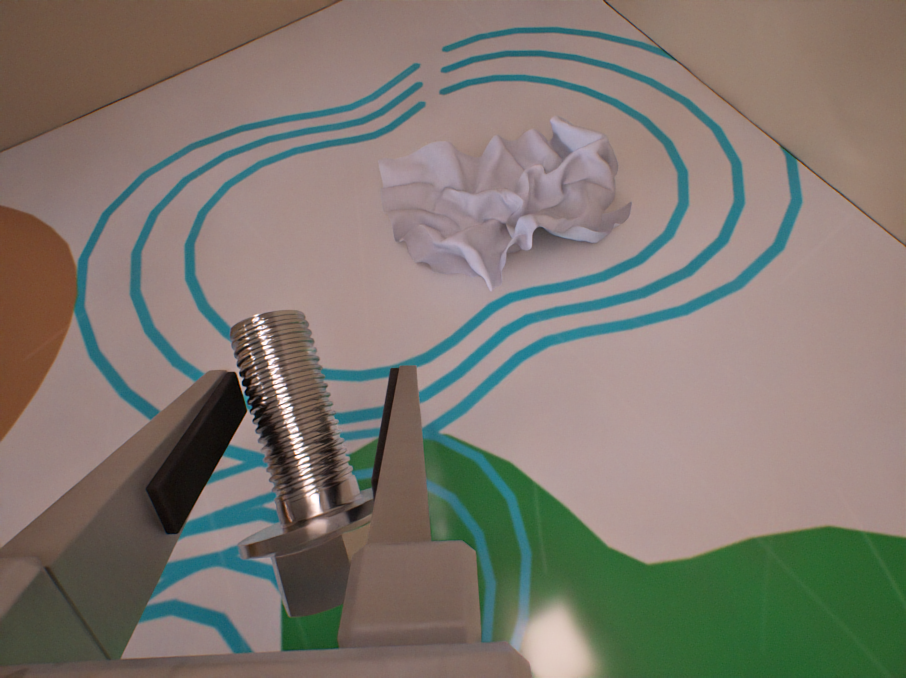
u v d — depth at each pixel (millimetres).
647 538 233
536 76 356
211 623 231
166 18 350
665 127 329
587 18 376
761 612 219
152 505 75
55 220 333
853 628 214
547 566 231
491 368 271
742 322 272
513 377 268
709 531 232
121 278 311
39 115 355
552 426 257
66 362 290
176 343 290
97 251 320
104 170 348
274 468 92
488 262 289
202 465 86
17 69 329
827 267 282
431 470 252
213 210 328
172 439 80
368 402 268
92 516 63
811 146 300
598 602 224
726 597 222
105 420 274
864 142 273
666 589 224
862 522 230
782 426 249
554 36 371
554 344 274
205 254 314
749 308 275
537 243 301
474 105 349
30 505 259
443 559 52
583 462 248
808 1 262
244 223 322
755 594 221
